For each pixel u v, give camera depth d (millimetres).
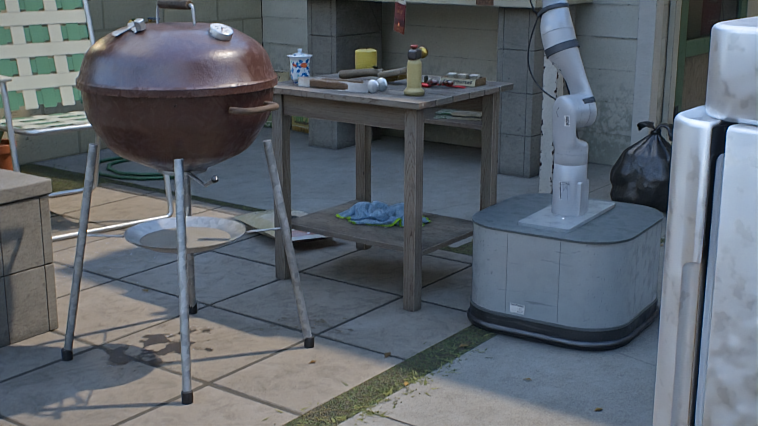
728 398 1072
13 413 2450
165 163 2528
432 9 5586
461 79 3257
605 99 5105
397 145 5628
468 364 2736
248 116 2524
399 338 2915
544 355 2797
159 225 2826
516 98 4825
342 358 2773
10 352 2811
